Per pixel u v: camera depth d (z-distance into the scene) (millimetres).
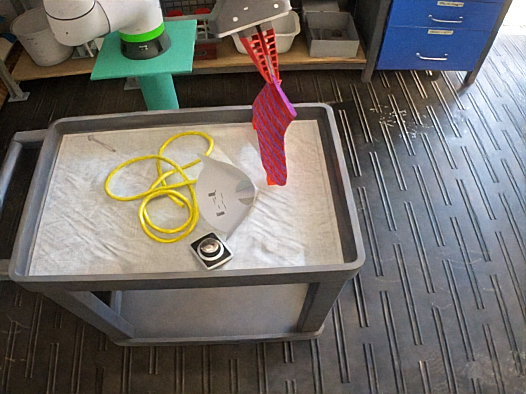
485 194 1822
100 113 2145
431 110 2122
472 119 2087
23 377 1405
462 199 1809
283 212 872
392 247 1686
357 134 2027
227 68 2123
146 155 947
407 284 1595
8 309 1554
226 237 816
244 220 863
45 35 2002
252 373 1424
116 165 949
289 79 2258
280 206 880
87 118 978
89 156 967
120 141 990
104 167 947
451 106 2140
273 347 1475
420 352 1445
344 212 862
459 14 1800
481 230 1719
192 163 936
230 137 988
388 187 1851
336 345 1473
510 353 1421
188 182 896
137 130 1008
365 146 1984
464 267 1627
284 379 1410
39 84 2308
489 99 2178
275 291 1409
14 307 1559
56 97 2234
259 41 554
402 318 1520
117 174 935
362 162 1930
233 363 1444
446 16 1815
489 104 2155
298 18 2202
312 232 845
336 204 882
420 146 1983
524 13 2748
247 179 848
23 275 792
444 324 1500
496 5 1739
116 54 1223
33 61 2238
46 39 2027
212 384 1403
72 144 990
